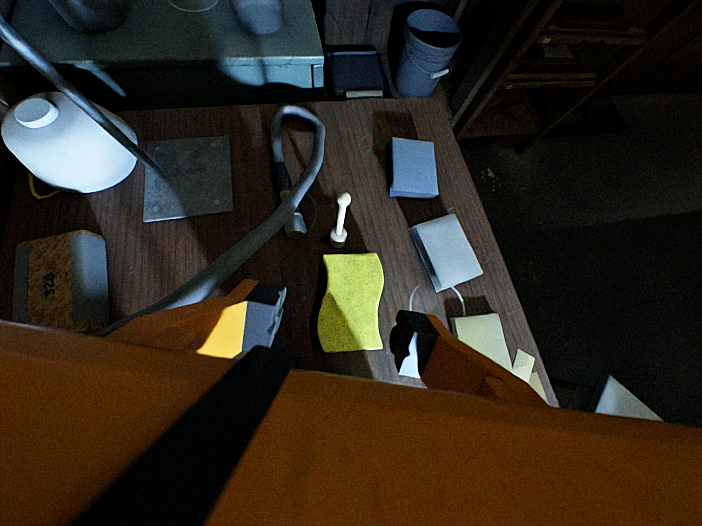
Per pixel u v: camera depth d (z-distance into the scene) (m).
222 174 0.296
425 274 0.292
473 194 0.338
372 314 0.243
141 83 0.317
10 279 0.236
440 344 0.071
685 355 1.253
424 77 1.018
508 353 0.275
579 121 1.609
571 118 1.587
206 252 0.268
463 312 0.283
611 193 1.542
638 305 1.310
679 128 1.851
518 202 1.423
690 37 1.477
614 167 1.619
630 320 1.275
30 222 0.254
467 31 1.194
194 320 0.052
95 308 0.222
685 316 1.327
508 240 1.333
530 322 1.201
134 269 0.253
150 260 0.258
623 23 0.862
